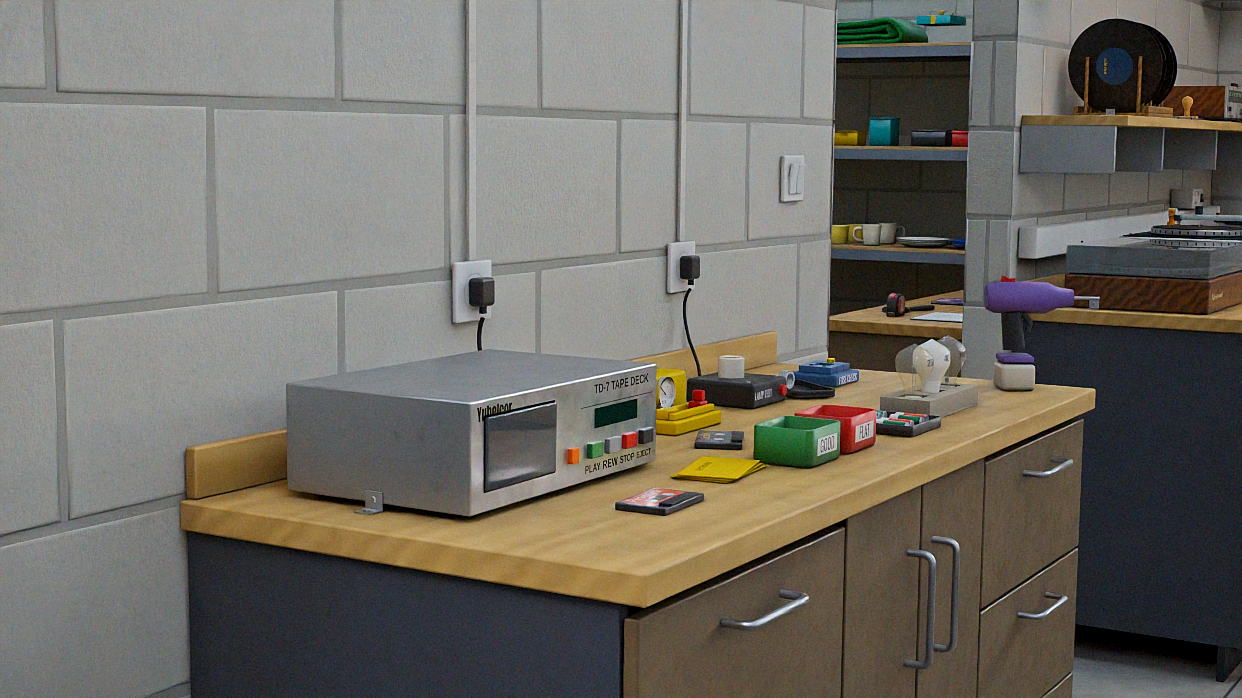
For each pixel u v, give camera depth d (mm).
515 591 1752
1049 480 2808
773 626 1947
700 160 2980
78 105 1813
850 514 2075
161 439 1946
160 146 1916
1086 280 4393
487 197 2451
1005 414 2657
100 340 1860
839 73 7025
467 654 1791
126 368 1895
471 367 2125
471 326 2441
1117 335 4326
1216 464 4232
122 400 1893
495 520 1883
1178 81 5788
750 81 3120
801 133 3318
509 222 2502
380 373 2063
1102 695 4165
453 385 1968
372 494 1924
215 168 1991
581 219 2667
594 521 1883
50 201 1790
